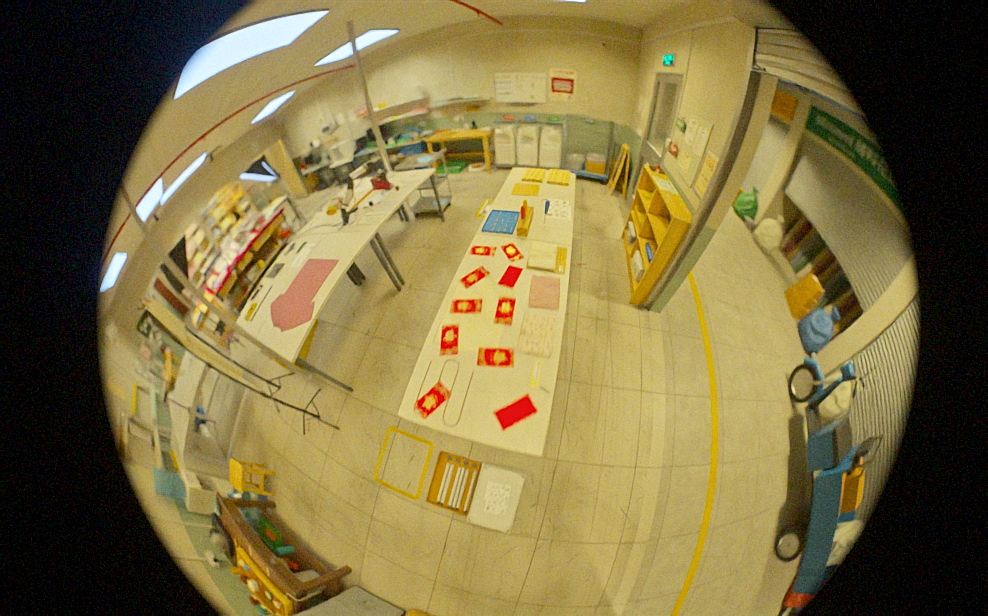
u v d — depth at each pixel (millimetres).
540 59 2073
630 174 2838
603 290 2171
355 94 2613
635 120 2364
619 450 1420
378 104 2778
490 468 1305
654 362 1754
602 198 3106
